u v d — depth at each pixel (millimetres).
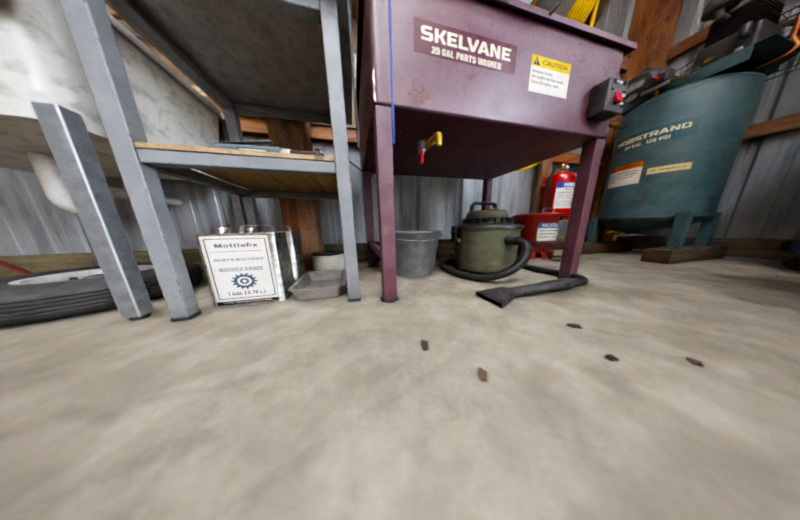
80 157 329
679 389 213
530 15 408
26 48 288
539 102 461
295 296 487
